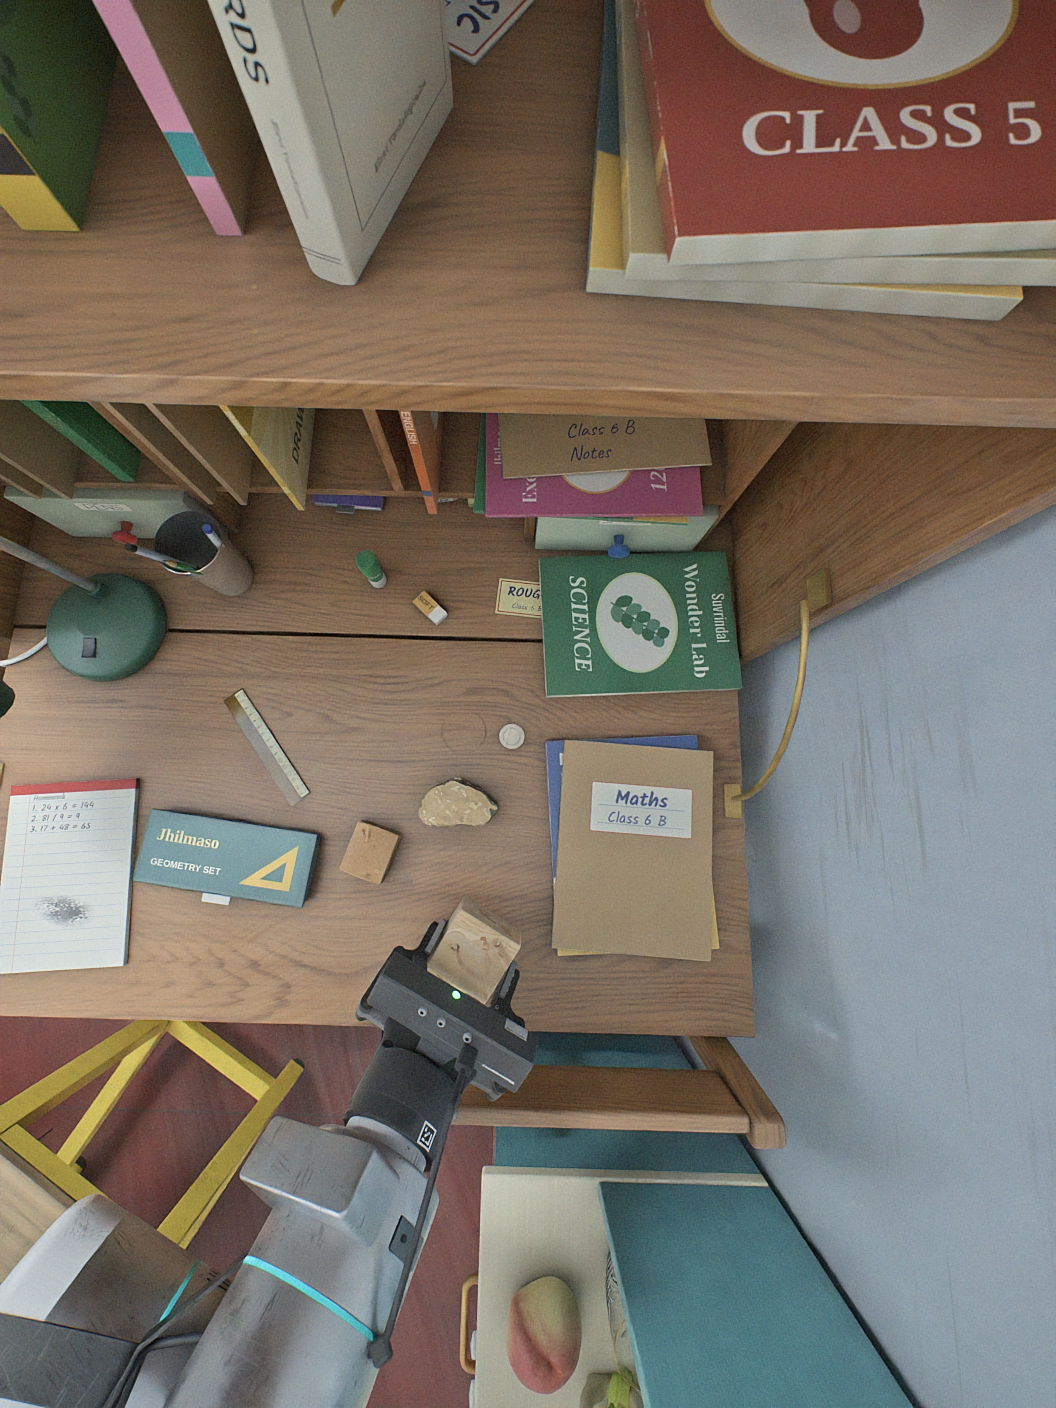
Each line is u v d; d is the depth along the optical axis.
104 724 0.683
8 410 0.531
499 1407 0.618
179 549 0.656
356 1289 0.310
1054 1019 0.339
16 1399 0.298
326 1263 0.312
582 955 0.634
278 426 0.537
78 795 0.660
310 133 0.187
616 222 0.235
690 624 0.698
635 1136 0.746
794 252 0.213
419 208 0.251
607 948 0.618
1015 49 0.223
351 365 0.235
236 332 0.238
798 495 0.565
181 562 0.641
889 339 0.238
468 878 0.650
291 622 0.709
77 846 0.649
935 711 0.441
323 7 0.173
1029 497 0.310
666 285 0.236
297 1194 0.327
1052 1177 0.337
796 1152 0.627
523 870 0.652
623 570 0.711
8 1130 0.780
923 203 0.208
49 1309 0.320
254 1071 1.158
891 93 0.218
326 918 0.641
